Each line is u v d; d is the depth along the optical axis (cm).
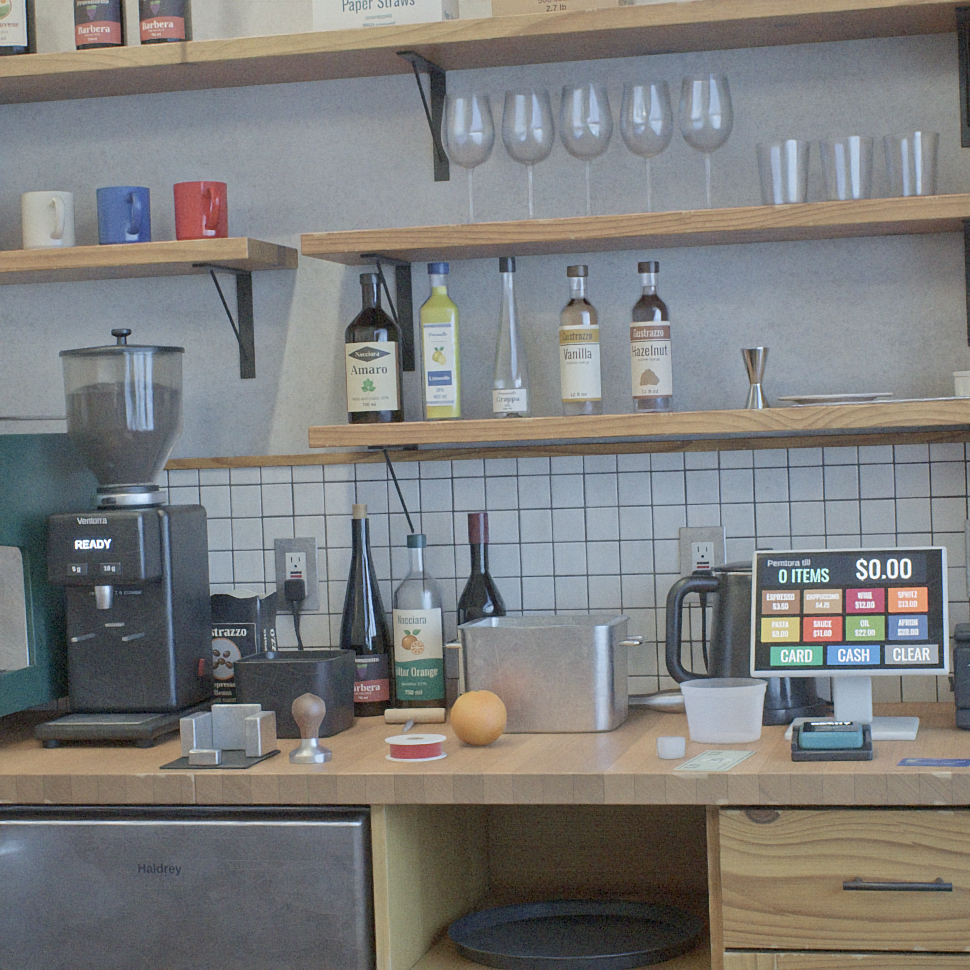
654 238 312.5
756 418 304.5
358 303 341.8
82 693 318.6
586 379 319.1
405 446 333.0
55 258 327.2
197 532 326.2
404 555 340.6
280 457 344.0
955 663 292.2
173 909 287.4
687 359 330.5
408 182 339.4
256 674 309.7
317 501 343.5
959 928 262.6
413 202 339.3
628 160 331.5
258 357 345.8
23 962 292.4
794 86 325.6
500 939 302.0
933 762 266.6
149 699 316.3
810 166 325.4
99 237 334.6
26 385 354.8
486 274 337.1
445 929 308.6
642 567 332.3
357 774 276.4
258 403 346.0
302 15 342.3
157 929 288.0
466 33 312.0
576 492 334.2
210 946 286.4
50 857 291.1
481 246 314.9
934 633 288.9
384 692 331.3
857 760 270.6
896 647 289.0
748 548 328.6
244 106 345.0
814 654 291.1
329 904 282.5
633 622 332.9
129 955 289.0
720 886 271.0
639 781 268.3
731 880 268.6
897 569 294.0
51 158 352.6
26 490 316.8
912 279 322.6
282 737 309.8
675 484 330.7
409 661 327.5
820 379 326.1
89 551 309.8
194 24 346.4
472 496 337.9
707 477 329.6
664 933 301.8
